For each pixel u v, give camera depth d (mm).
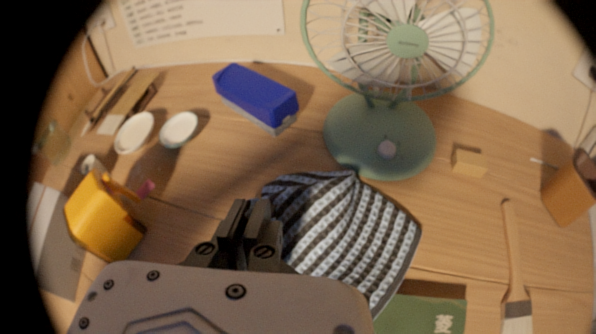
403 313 264
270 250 116
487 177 363
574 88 303
